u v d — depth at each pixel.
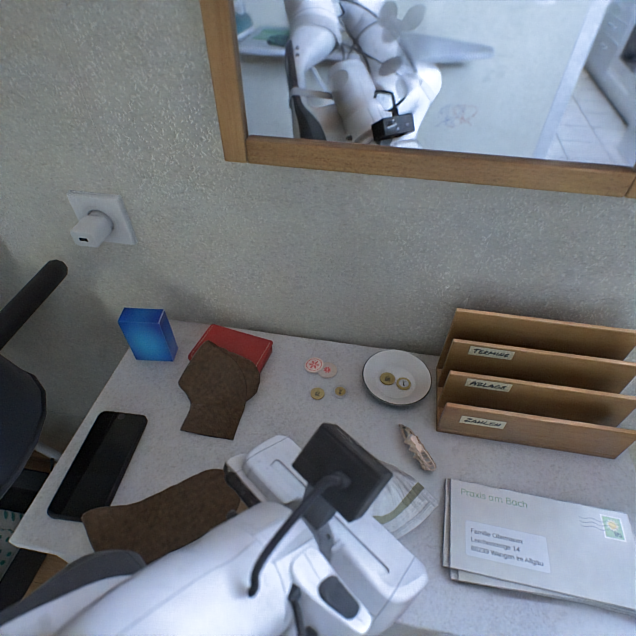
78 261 0.753
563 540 0.526
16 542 0.534
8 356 1.039
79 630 0.228
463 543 0.523
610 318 0.641
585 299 0.625
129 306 0.819
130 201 0.640
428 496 0.575
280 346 0.754
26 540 0.535
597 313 0.639
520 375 0.631
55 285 0.620
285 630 0.309
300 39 0.439
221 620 0.255
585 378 0.612
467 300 0.664
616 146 0.460
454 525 0.537
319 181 0.563
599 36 0.396
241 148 0.525
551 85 0.430
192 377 0.669
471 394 0.622
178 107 0.524
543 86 0.432
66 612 0.307
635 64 0.406
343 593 0.313
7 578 1.013
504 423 0.596
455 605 0.492
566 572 0.502
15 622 0.294
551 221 0.547
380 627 0.350
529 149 0.477
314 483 0.345
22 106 0.559
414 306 0.692
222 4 0.420
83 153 0.594
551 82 0.428
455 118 0.467
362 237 0.614
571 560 0.511
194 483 0.580
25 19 0.482
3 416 0.659
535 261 0.593
